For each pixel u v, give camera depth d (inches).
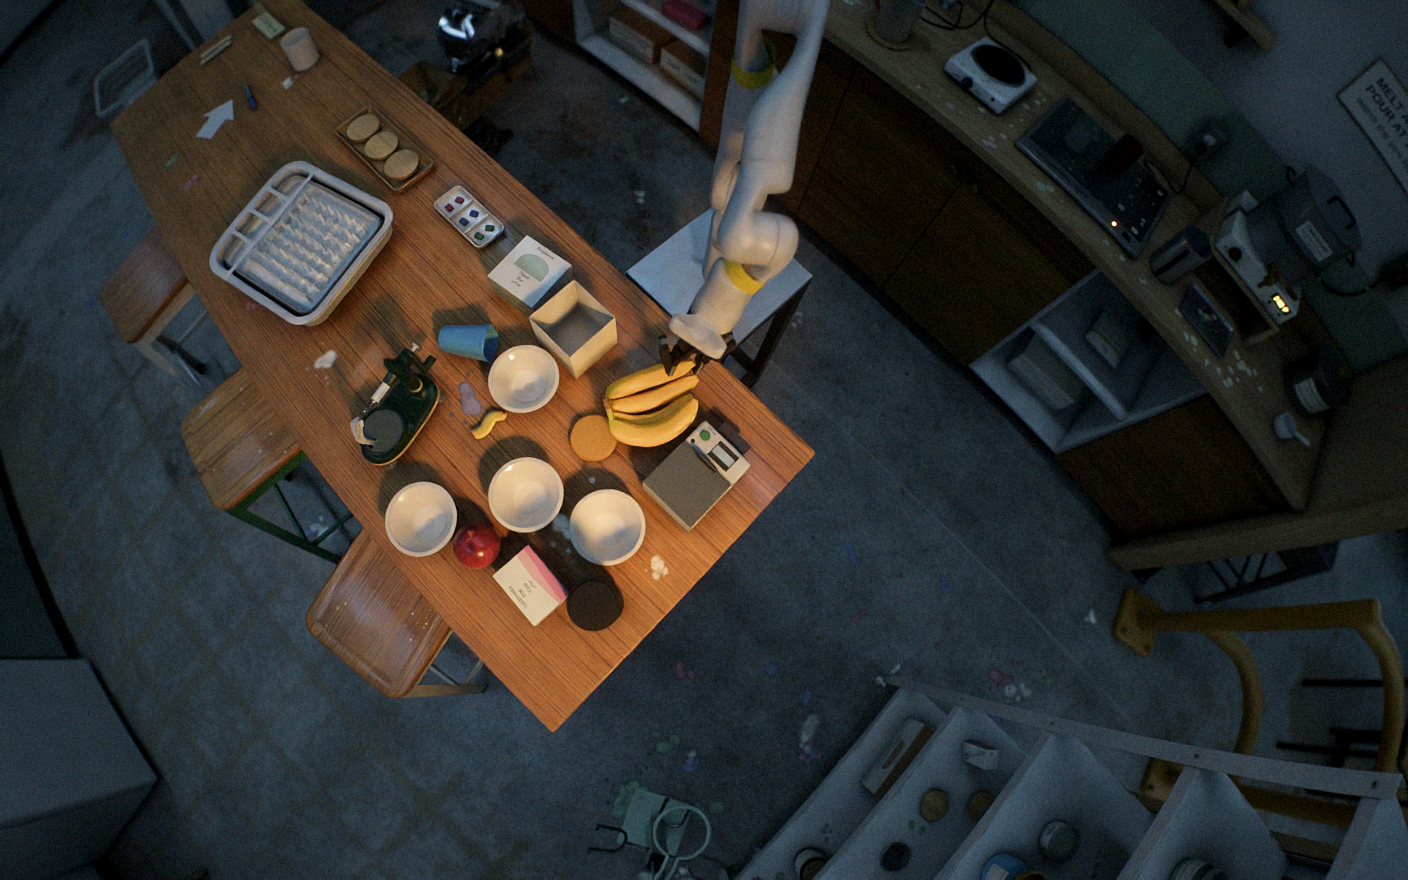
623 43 88.71
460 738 67.10
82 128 79.49
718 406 42.71
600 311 40.20
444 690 54.77
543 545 38.93
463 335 39.30
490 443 40.06
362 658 44.73
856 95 60.84
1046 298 62.76
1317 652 85.61
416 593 46.63
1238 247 46.25
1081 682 78.27
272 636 66.43
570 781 67.61
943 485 82.60
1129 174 54.80
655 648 72.73
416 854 62.69
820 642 75.36
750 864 62.55
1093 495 80.22
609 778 68.28
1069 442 78.44
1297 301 45.44
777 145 25.41
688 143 91.31
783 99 24.70
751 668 73.56
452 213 43.70
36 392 67.13
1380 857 13.48
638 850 66.51
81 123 79.74
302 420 38.65
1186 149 53.83
